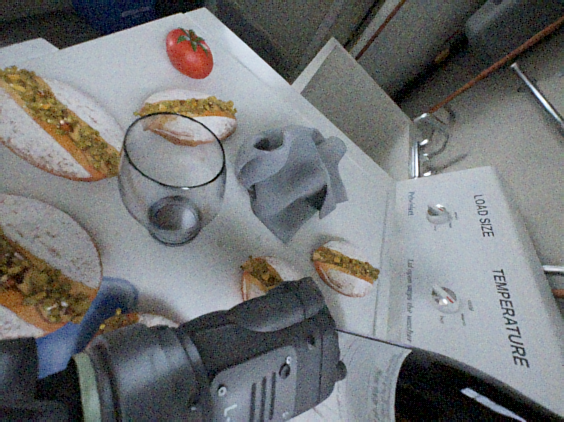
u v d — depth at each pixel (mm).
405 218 402
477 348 235
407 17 954
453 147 737
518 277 255
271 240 249
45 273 120
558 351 205
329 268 248
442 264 312
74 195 168
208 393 64
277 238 255
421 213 389
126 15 1129
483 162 603
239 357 79
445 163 725
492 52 708
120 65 228
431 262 323
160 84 246
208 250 207
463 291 277
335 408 163
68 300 126
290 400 88
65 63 200
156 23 275
